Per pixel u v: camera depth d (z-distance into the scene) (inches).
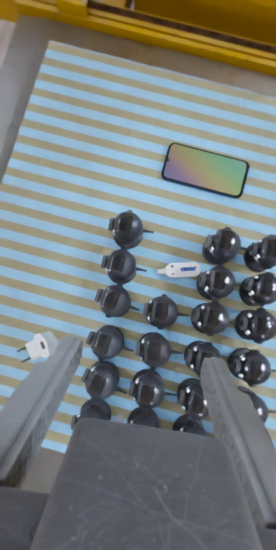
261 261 20.67
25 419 4.14
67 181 23.65
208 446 2.37
